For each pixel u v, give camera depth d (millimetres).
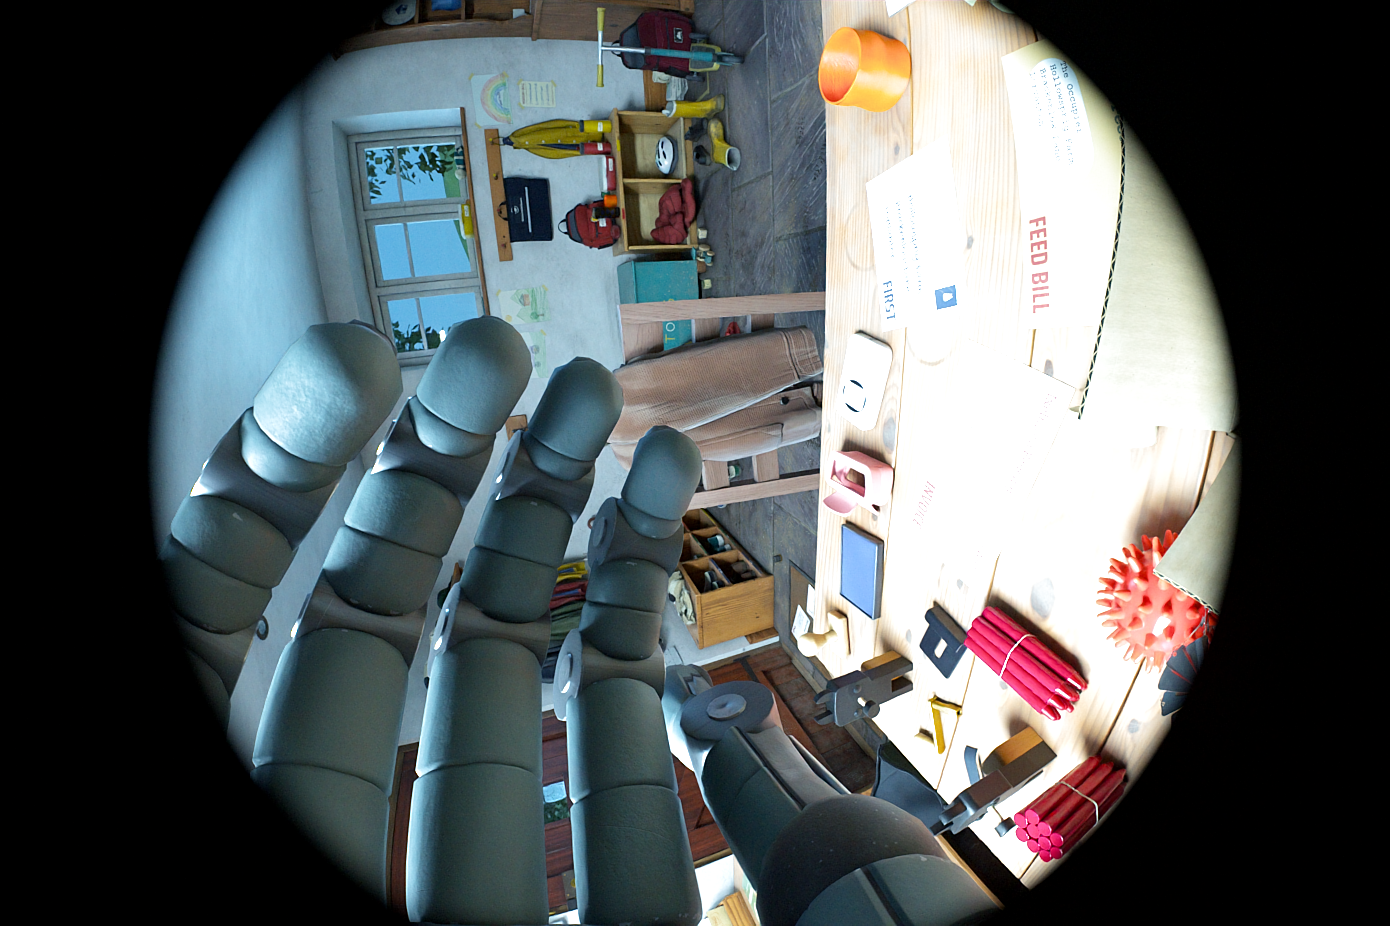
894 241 470
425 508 76
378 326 2942
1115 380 181
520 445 95
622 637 95
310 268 2357
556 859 1605
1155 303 166
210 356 1390
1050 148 300
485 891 52
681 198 2668
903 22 389
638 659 97
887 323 504
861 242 518
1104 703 325
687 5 2296
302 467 54
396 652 69
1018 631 380
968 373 416
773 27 1727
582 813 71
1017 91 310
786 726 2133
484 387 76
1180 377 175
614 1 2184
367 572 70
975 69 338
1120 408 185
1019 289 355
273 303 1908
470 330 75
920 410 481
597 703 86
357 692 59
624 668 94
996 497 408
